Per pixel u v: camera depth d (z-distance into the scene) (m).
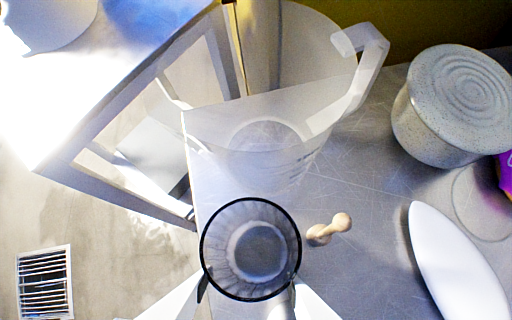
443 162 0.237
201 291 0.155
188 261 1.070
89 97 0.357
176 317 0.108
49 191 1.228
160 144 0.918
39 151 0.330
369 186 0.274
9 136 0.344
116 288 1.044
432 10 0.344
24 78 0.385
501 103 0.206
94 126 0.373
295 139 0.300
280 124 0.308
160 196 0.953
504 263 0.232
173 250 1.090
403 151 0.286
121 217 1.157
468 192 0.263
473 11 0.355
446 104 0.210
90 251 1.107
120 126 1.335
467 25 0.385
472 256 0.213
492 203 0.256
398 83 0.319
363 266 0.246
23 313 1.012
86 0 0.405
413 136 0.239
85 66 0.380
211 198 0.281
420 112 0.211
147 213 0.652
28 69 0.392
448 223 0.231
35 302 1.032
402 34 0.382
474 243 0.243
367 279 0.241
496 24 0.390
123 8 0.424
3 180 1.271
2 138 1.375
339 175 0.281
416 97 0.215
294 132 0.303
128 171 0.999
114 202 0.514
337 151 0.291
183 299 0.127
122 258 1.089
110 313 1.007
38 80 0.379
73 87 0.366
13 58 0.408
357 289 0.238
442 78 0.220
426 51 0.232
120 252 1.099
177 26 0.395
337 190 0.275
